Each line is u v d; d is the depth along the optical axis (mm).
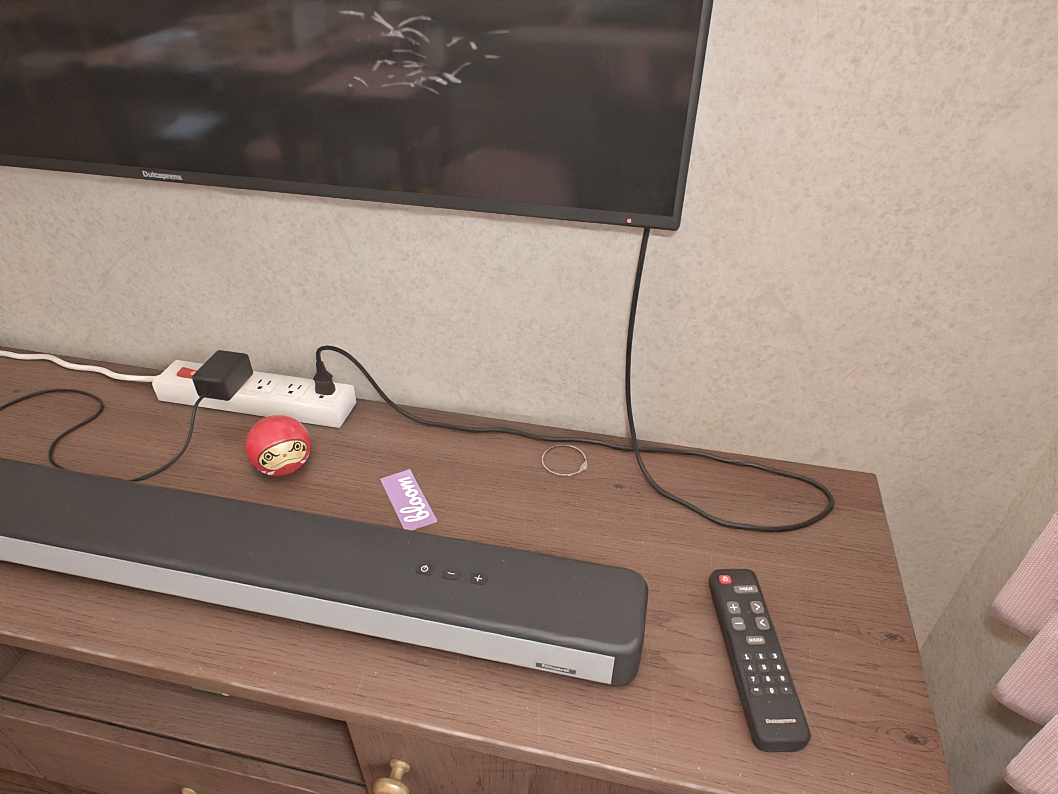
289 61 568
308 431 870
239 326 954
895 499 894
